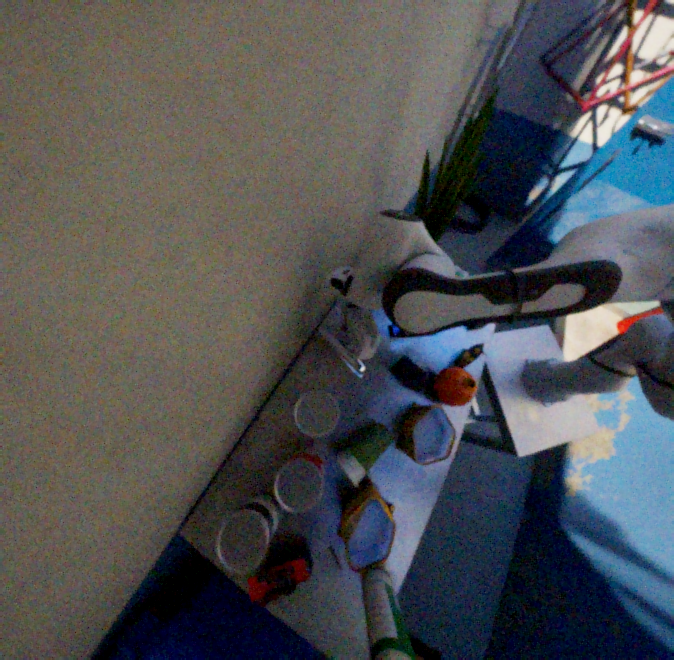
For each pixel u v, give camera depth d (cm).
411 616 93.0
